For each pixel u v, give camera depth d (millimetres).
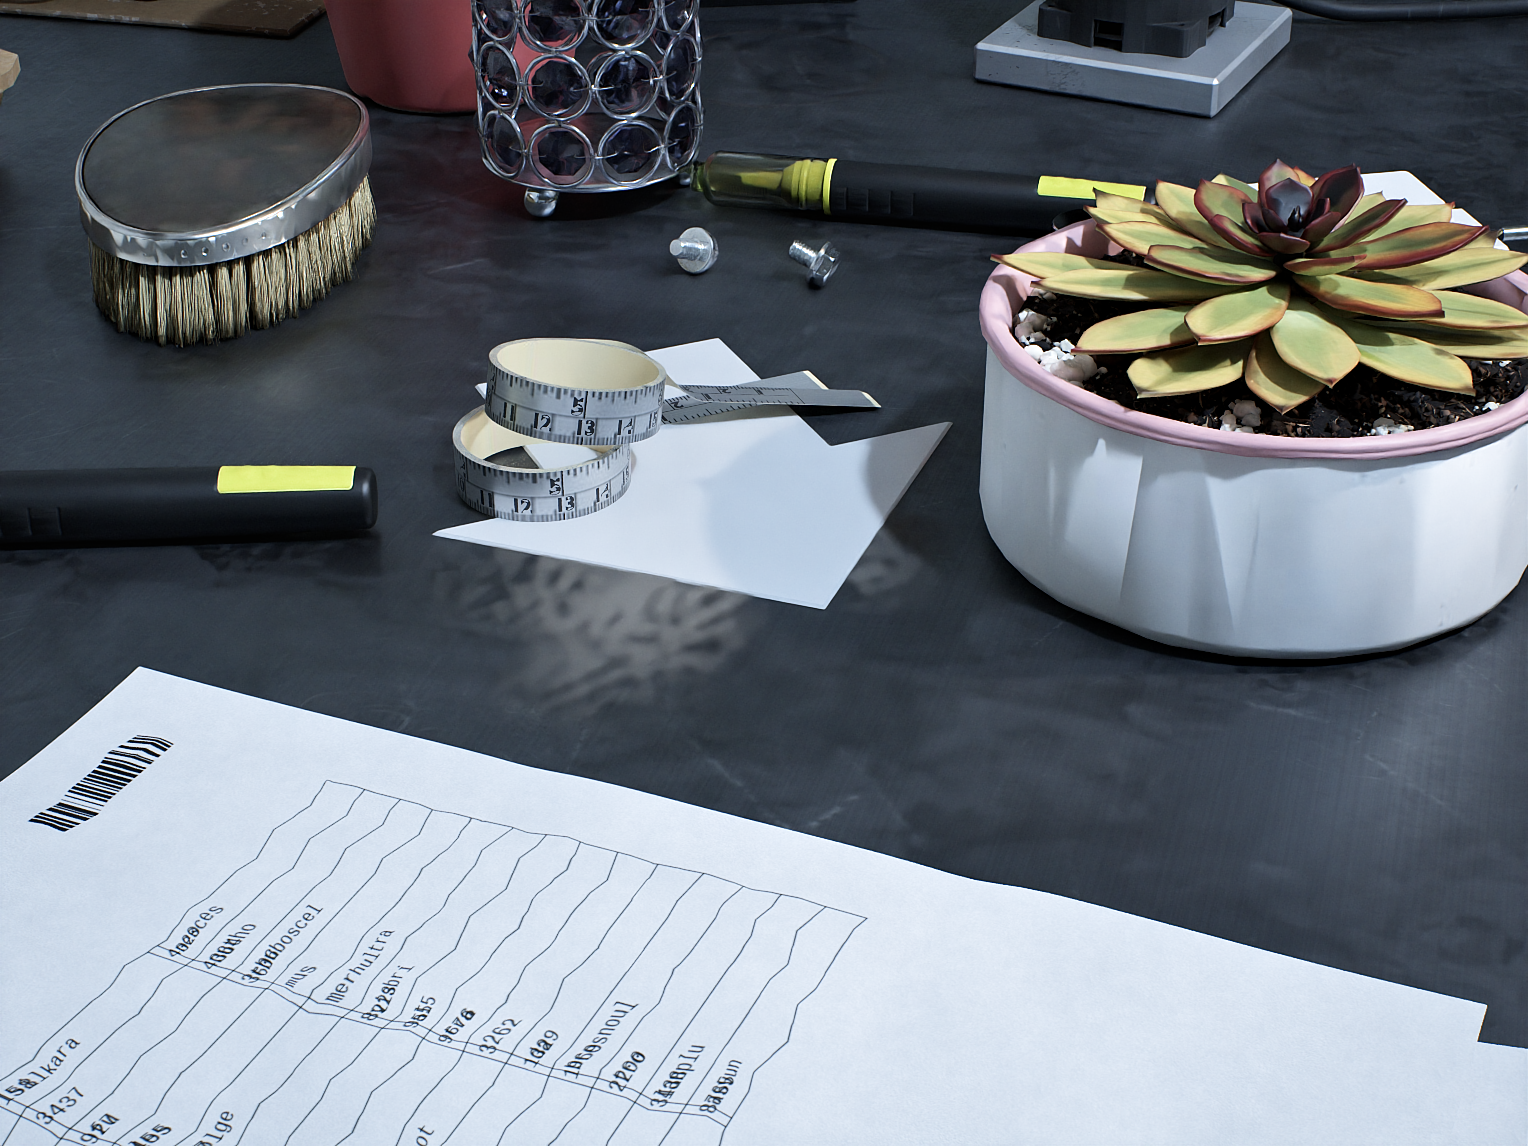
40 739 500
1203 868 461
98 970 431
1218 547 508
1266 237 532
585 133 767
